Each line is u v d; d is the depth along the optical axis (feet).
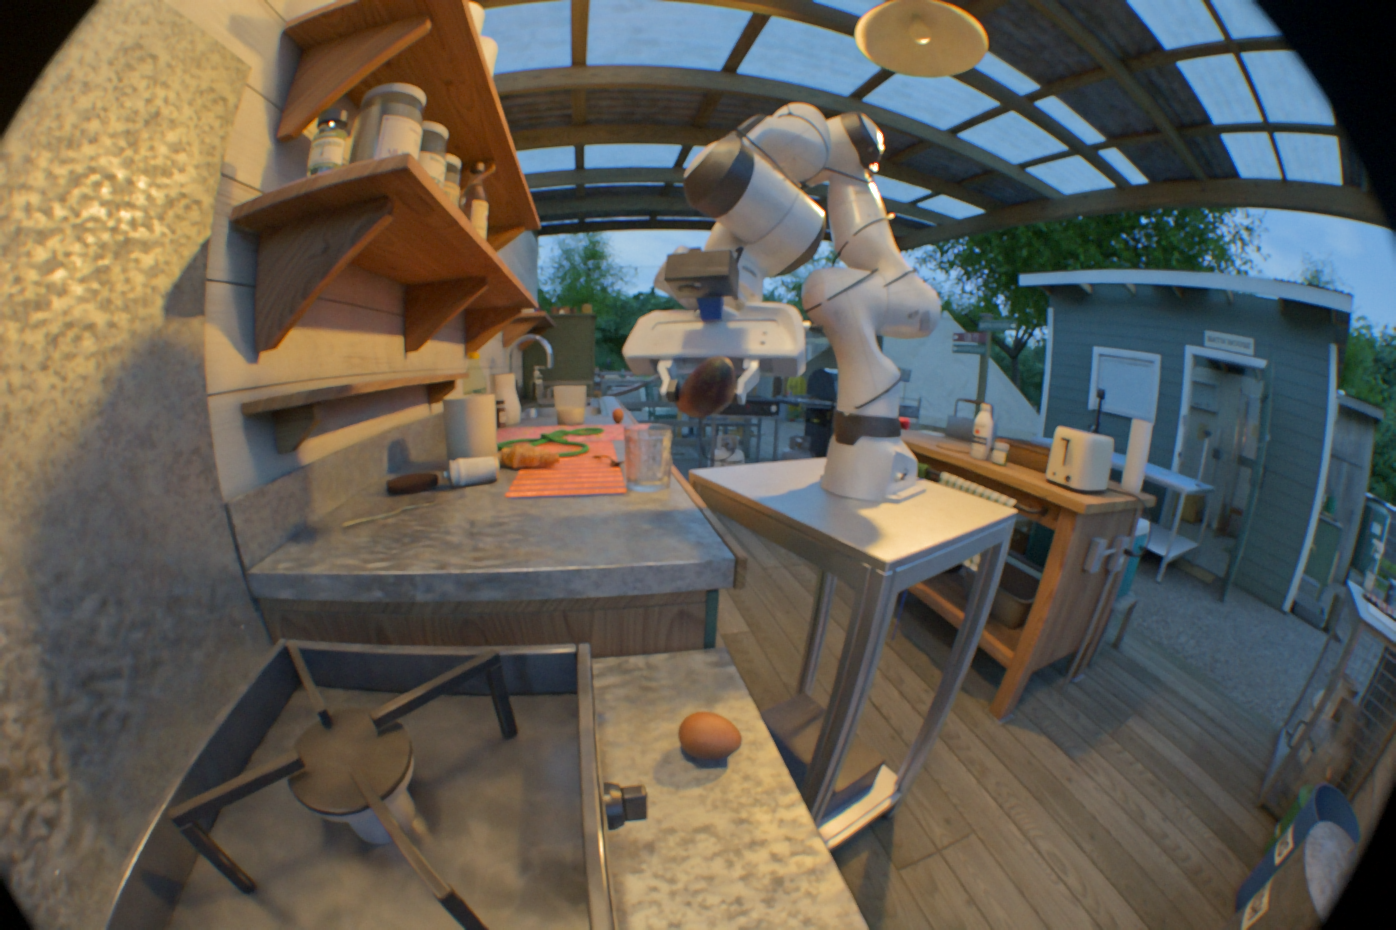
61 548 0.327
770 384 45.301
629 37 3.520
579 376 9.572
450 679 0.861
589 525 1.883
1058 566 3.402
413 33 0.919
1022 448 4.444
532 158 6.842
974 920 1.879
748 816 0.962
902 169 6.816
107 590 0.498
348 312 2.055
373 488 2.382
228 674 1.018
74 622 0.344
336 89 0.928
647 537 1.771
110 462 0.529
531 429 4.640
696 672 1.560
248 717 0.756
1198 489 5.954
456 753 0.953
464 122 1.985
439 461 3.113
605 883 0.548
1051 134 3.446
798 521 1.959
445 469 2.857
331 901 0.461
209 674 0.911
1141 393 9.252
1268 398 3.438
